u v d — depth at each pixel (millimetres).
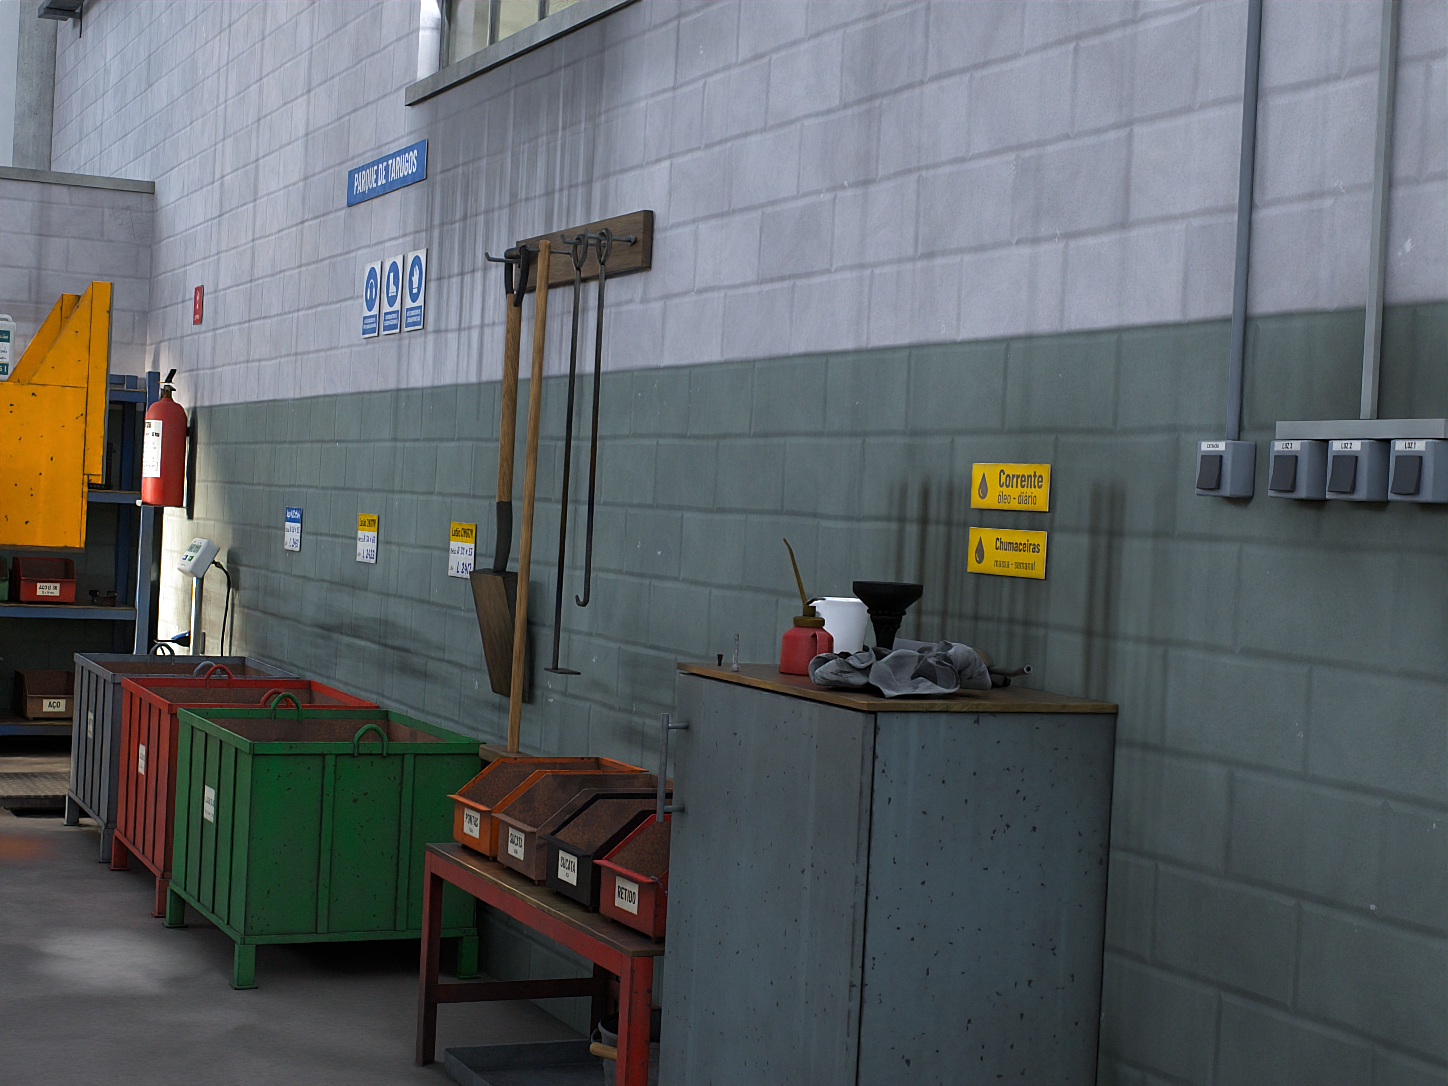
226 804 5423
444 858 4527
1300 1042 2800
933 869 3062
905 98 3809
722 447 4418
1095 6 3303
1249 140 2939
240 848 5285
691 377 4566
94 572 9855
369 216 6761
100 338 2722
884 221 3859
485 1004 5198
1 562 9451
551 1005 5134
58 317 2927
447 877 4501
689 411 4568
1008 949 3116
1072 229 3335
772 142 4269
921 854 3053
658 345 4726
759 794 3288
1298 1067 2802
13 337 9336
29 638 9748
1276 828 2859
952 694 3201
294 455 7462
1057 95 3386
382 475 6526
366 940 5358
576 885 4000
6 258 9655
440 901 4650
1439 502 2582
